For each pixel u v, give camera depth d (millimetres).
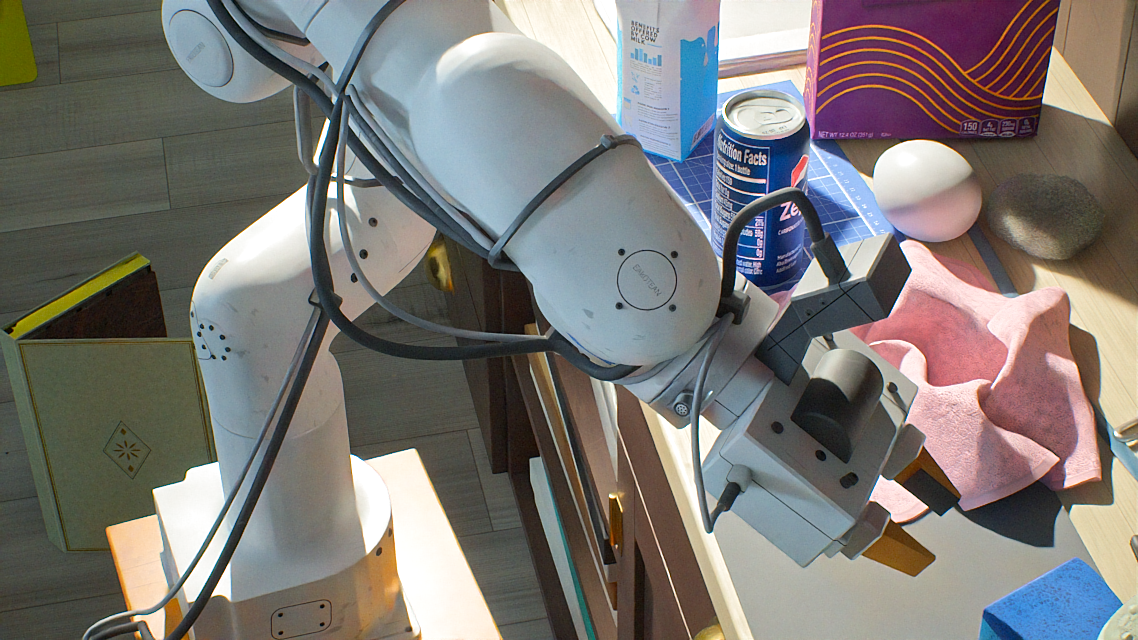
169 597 1253
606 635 1949
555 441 2139
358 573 1302
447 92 943
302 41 1042
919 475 1043
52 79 3227
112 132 3115
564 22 1631
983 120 1477
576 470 2028
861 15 1433
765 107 1322
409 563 1397
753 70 1574
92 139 3102
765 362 1001
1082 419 1252
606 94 1554
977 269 1384
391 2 973
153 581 1389
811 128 1490
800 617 1151
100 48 3293
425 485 1454
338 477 1283
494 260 944
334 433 1261
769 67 1577
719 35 1588
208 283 1190
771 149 1295
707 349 987
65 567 2438
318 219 994
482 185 941
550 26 1627
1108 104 1511
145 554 1408
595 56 1593
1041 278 1380
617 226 938
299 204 1229
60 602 2397
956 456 1207
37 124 3134
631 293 938
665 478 1375
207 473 1358
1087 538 1199
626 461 1511
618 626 1658
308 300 1196
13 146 3092
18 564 2443
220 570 1165
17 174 3038
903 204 1378
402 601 1365
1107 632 1019
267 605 1282
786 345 989
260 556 1297
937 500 1047
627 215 939
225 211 2961
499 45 951
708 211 1436
